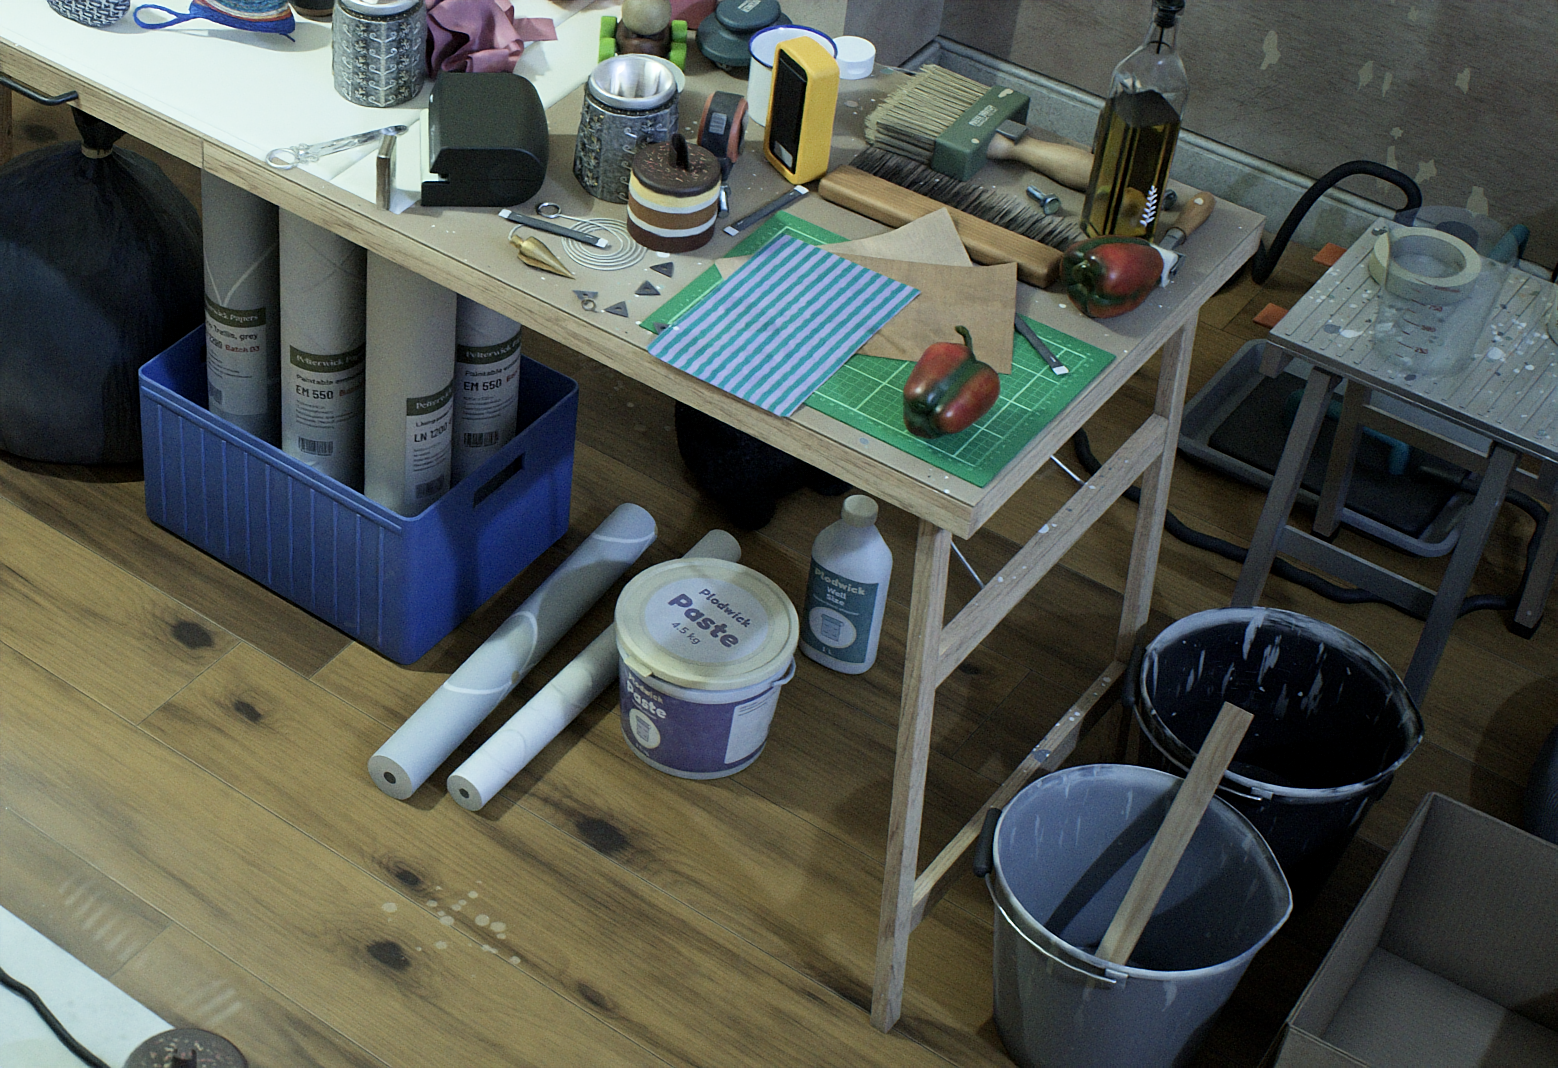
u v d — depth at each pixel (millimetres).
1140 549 2961
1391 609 3347
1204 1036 2757
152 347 3421
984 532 3463
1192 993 2648
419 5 2832
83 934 2986
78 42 2985
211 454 3325
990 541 3450
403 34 2828
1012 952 2740
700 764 3126
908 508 2442
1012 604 2690
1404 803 3106
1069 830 2860
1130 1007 2664
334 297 3136
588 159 2732
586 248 2686
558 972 2938
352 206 2745
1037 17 4046
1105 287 2541
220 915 3004
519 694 3256
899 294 2612
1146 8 3917
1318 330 2958
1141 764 2962
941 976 2927
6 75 3934
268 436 3391
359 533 3204
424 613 3248
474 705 3173
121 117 2917
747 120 2764
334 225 2773
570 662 3244
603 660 3231
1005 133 2761
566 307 2614
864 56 2902
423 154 2761
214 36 2991
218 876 3047
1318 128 3831
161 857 3069
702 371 2534
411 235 2706
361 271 3136
